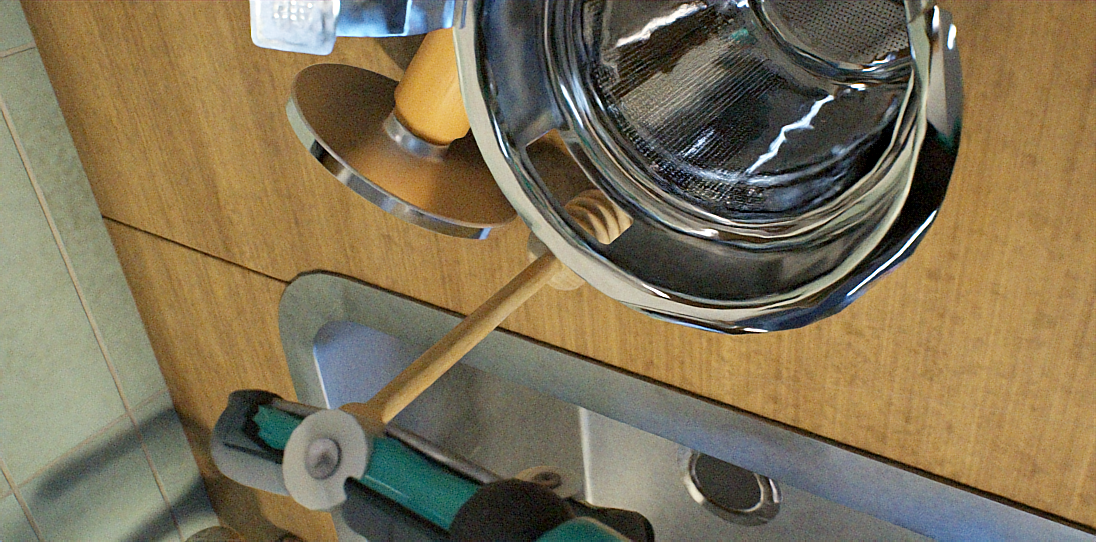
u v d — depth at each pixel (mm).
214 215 397
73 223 451
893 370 236
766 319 141
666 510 606
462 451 510
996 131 193
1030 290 205
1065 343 207
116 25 370
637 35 177
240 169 368
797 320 138
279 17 139
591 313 291
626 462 606
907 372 234
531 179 158
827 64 206
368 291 353
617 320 285
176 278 447
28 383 451
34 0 399
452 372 485
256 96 338
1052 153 189
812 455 263
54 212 442
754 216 157
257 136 350
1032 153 191
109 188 443
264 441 105
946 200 207
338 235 351
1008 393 221
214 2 326
